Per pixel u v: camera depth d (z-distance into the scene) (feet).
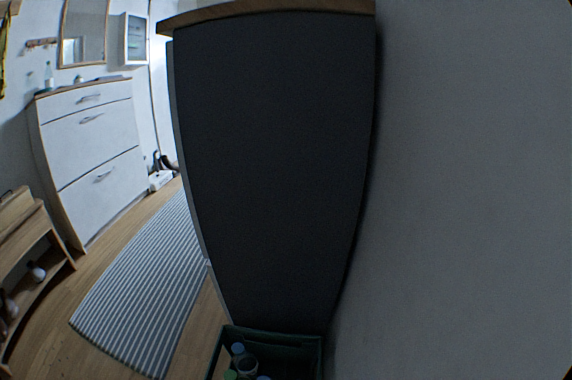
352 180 0.860
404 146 0.563
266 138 0.826
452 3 0.205
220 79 0.736
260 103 0.765
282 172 0.884
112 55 3.563
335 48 0.637
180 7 5.607
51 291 1.772
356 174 0.846
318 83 0.706
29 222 1.480
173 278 2.708
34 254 1.854
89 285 2.226
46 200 2.341
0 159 1.078
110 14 2.878
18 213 1.285
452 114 0.314
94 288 2.198
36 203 1.655
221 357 1.740
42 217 1.774
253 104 0.770
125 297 2.228
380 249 0.722
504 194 0.184
